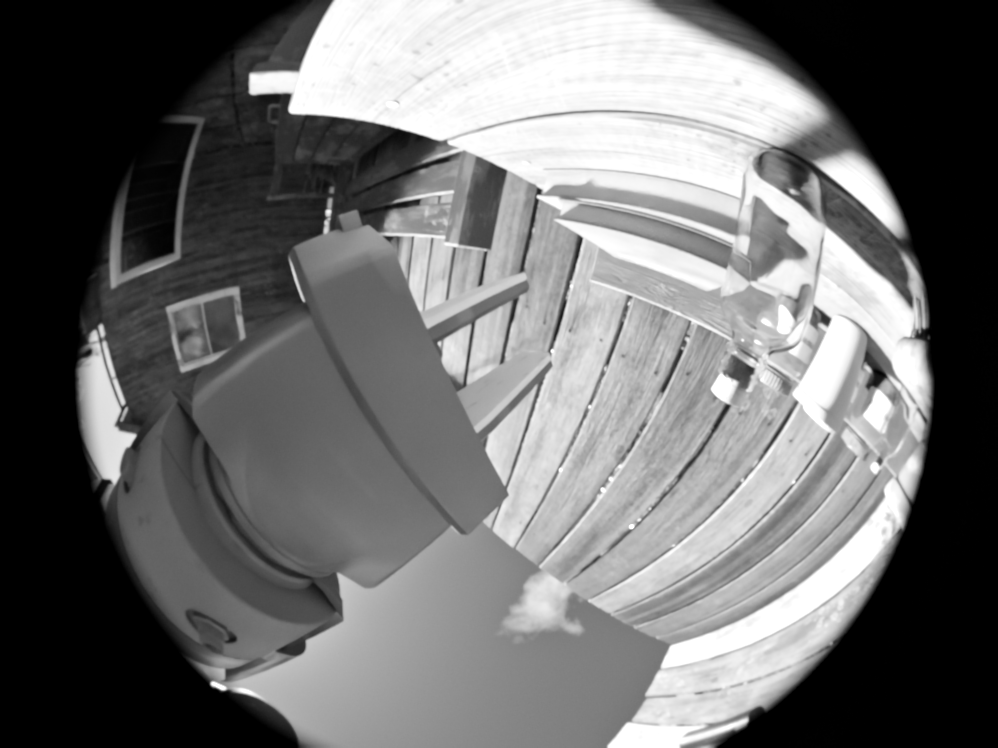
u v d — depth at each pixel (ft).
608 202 0.417
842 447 0.410
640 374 1.324
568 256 1.434
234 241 3.136
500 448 2.305
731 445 1.000
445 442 0.220
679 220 0.339
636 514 1.493
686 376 1.136
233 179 2.161
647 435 1.358
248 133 1.422
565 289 1.520
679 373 1.161
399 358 0.185
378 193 2.203
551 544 2.182
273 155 2.685
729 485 1.015
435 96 0.203
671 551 1.325
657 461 1.337
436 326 0.243
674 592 1.299
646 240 0.408
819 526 0.443
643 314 1.231
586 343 1.512
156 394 1.955
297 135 1.236
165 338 2.077
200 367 3.371
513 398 0.336
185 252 1.927
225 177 1.916
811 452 0.601
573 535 1.948
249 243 3.537
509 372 0.388
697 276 0.556
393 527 0.194
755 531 0.852
